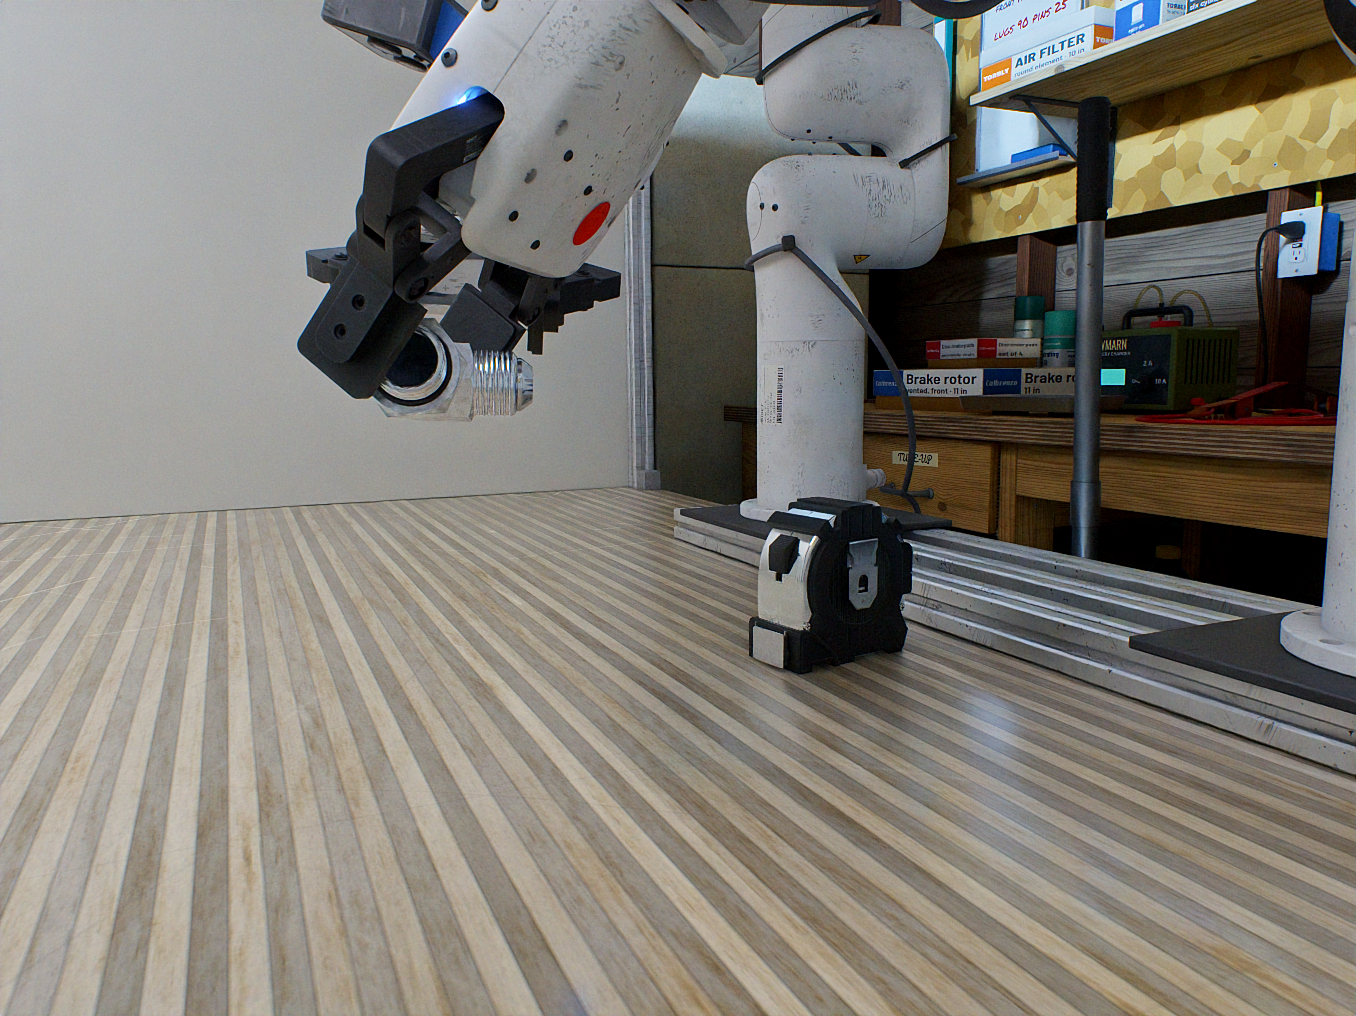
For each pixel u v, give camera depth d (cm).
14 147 112.9
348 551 95.0
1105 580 66.0
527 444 141.0
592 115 32.7
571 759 42.7
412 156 29.3
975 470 168.5
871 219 83.6
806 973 27.3
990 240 242.3
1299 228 173.4
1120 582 64.9
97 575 84.7
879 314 289.8
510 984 27.0
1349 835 35.2
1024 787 39.4
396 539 101.7
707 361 249.9
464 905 31.0
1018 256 235.2
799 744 44.2
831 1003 26.0
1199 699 46.3
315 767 42.2
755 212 85.0
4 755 44.1
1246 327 195.0
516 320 42.6
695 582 78.9
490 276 41.7
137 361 120.1
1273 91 177.3
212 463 124.8
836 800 38.3
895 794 38.8
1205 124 189.2
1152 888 31.7
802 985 26.8
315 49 124.1
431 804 38.4
